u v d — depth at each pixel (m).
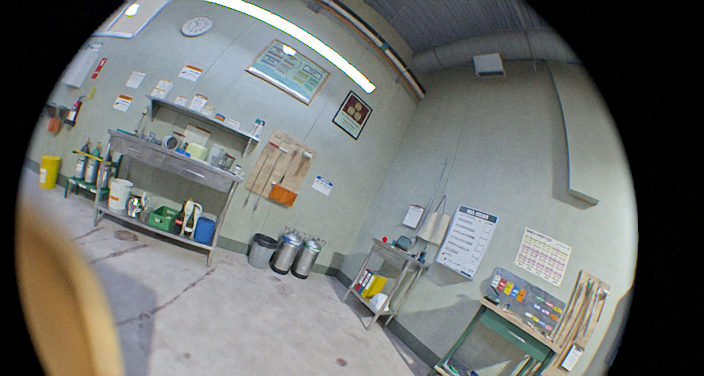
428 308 1.590
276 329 1.139
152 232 1.244
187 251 1.395
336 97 1.815
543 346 0.388
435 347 1.353
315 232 2.448
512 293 0.906
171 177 1.310
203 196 1.577
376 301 1.780
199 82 1.030
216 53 0.929
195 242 1.251
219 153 1.308
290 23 0.743
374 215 2.673
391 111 2.264
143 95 0.730
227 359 0.693
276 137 1.710
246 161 1.678
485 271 1.214
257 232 2.046
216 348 0.718
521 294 0.829
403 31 1.488
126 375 0.243
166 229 1.109
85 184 0.566
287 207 2.120
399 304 1.816
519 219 1.001
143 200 1.107
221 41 0.864
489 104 1.267
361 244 2.716
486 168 1.361
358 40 1.487
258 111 1.502
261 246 1.826
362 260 2.598
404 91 2.211
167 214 1.302
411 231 2.068
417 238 1.971
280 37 1.125
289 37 1.165
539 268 0.751
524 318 0.751
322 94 1.724
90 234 0.548
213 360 0.636
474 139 1.503
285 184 1.981
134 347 0.377
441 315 1.446
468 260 1.384
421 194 2.073
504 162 1.166
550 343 0.345
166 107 0.937
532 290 0.758
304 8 0.946
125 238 0.880
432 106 2.142
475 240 1.368
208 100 1.183
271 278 1.859
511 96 0.940
